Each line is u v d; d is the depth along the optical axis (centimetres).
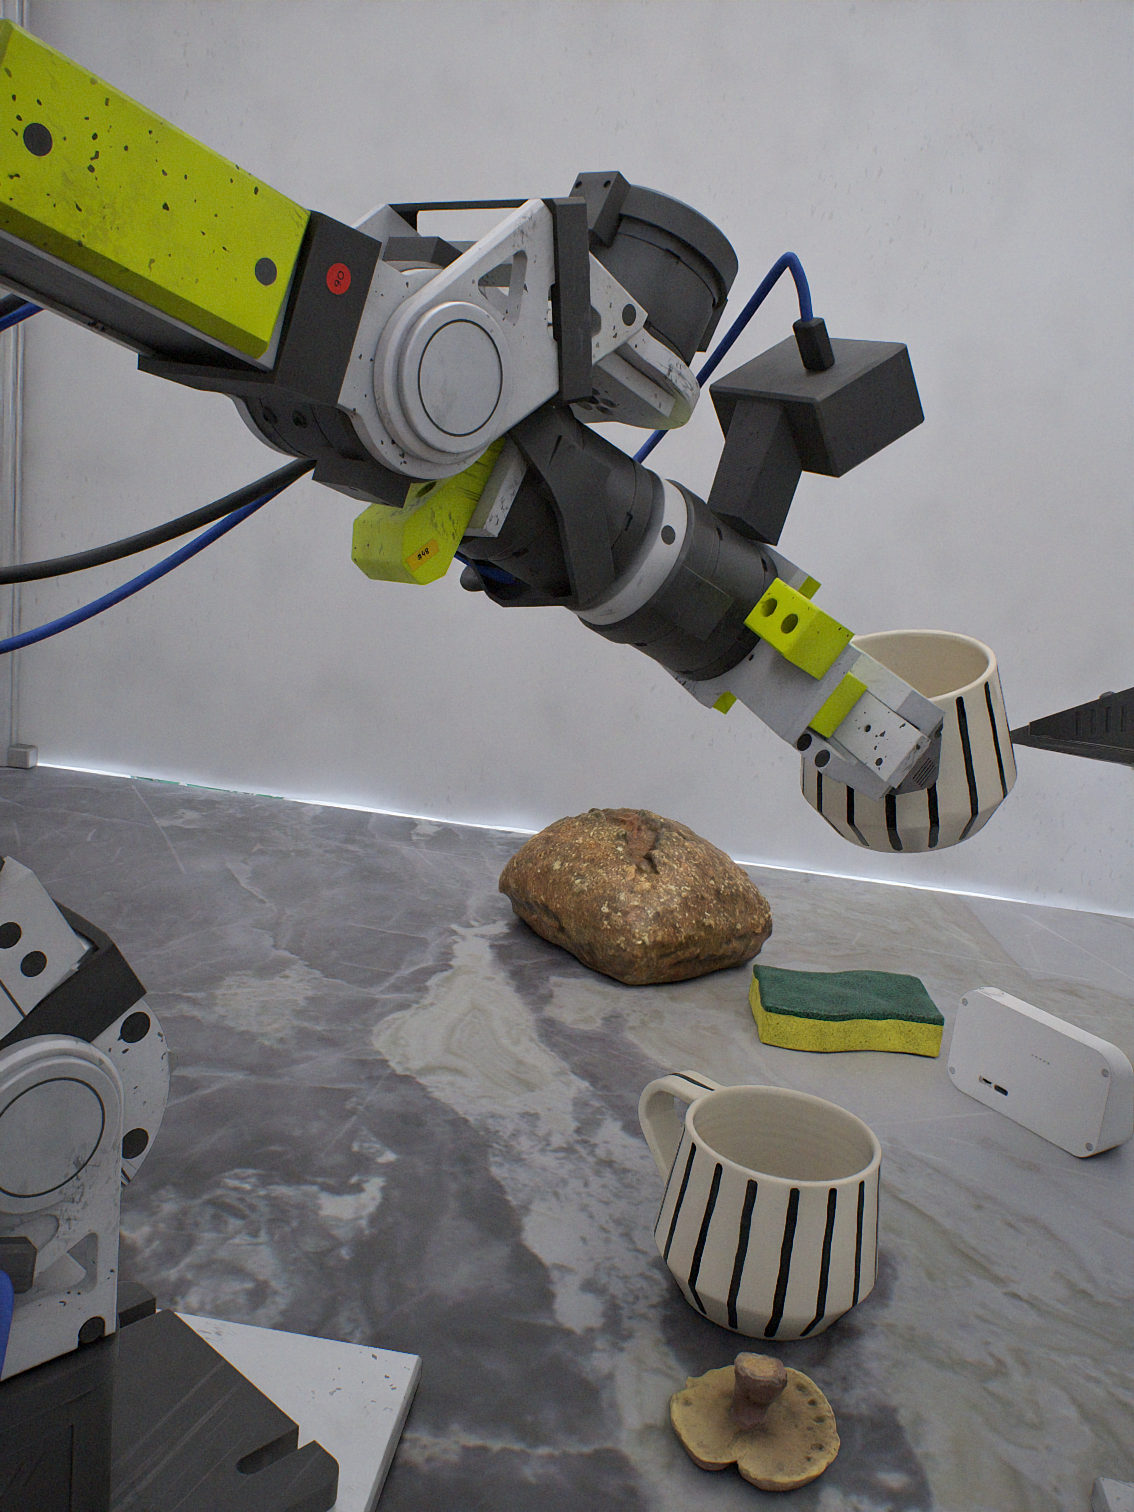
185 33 108.3
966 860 115.1
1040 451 107.3
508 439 45.1
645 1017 84.3
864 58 102.7
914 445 108.6
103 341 114.6
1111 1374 55.6
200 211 32.8
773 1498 47.2
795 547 111.0
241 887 98.5
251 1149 65.1
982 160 103.7
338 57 107.7
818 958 97.1
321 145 109.2
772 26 103.2
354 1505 43.5
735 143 105.4
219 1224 59.0
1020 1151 72.9
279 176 110.0
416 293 38.4
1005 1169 70.9
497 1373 51.8
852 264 105.9
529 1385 51.4
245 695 119.5
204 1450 43.7
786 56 103.4
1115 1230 66.3
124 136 31.1
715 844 117.2
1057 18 100.9
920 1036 82.7
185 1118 67.2
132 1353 47.7
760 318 107.6
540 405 42.2
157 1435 44.1
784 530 110.8
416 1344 52.9
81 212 30.8
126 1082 37.8
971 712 56.5
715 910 90.0
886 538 110.3
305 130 109.1
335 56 107.7
